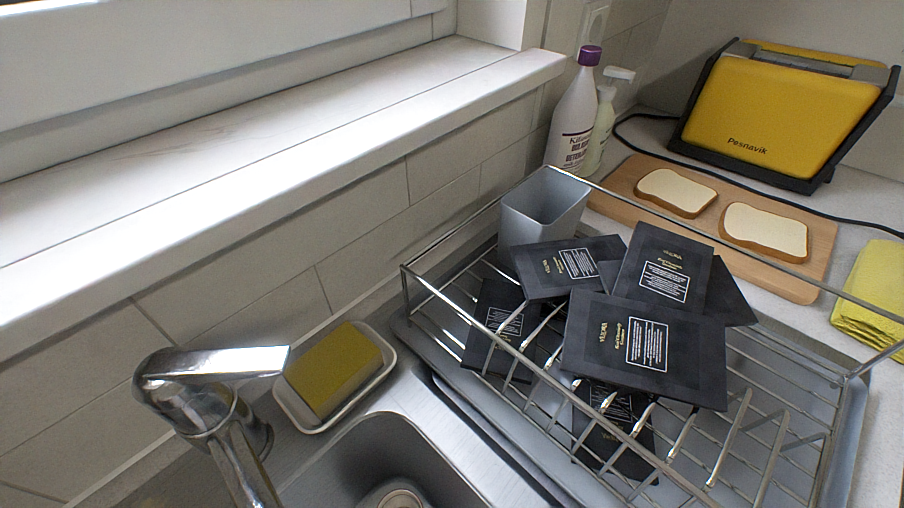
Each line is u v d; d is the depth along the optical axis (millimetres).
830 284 540
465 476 372
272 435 395
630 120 902
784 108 634
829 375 436
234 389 335
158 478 373
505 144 610
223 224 278
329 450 396
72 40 285
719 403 306
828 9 667
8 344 219
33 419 299
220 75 385
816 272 535
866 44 657
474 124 524
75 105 303
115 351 319
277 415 415
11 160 308
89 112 327
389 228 502
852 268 549
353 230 454
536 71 477
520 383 434
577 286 394
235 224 284
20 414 290
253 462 285
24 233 267
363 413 417
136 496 362
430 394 430
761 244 558
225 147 349
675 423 401
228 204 288
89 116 329
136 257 249
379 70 482
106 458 364
